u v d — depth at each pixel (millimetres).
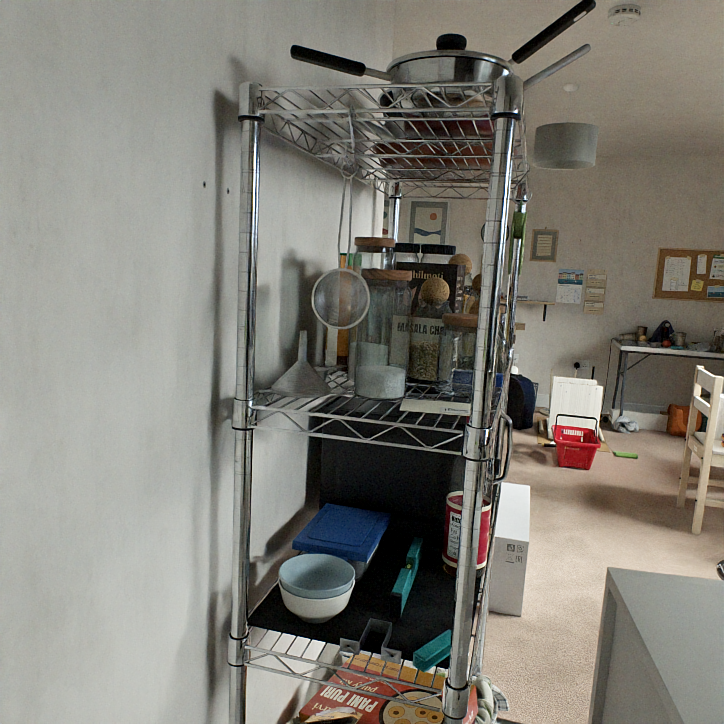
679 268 5510
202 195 789
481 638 1708
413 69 767
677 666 827
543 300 5868
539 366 5963
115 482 672
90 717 668
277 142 993
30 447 550
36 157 526
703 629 918
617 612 1079
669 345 5145
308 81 1095
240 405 839
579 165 3738
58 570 599
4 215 500
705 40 2789
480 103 793
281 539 1179
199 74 756
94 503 641
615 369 5781
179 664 845
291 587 921
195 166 766
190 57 734
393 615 977
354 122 1165
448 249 1510
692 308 5535
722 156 5304
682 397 5660
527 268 5866
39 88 522
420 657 850
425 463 1197
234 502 869
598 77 3385
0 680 542
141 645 750
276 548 1158
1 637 538
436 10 2621
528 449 4525
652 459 4441
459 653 808
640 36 2783
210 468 878
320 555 1024
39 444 560
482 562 1112
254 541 1054
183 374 785
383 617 977
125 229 648
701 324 5534
